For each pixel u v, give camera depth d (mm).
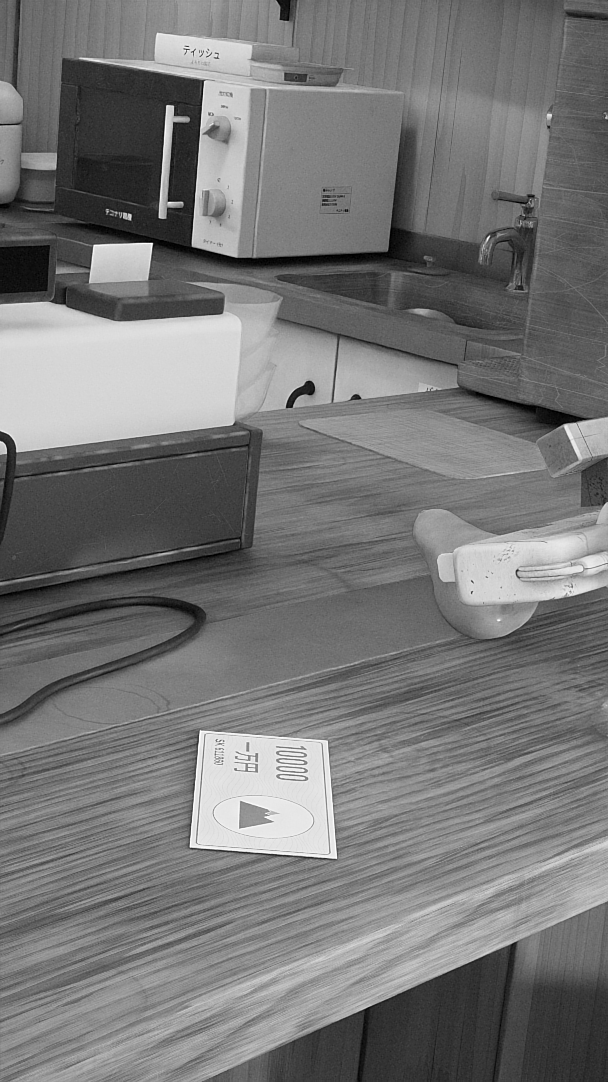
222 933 921
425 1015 1503
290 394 2830
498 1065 1591
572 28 1985
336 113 3042
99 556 1417
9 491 1281
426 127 3186
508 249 3101
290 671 1275
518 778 1137
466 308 3010
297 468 1808
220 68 3176
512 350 2514
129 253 1484
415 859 1019
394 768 1134
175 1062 855
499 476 1852
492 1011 1570
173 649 1294
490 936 1008
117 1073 829
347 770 1124
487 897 997
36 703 1172
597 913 1648
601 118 1975
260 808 1059
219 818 1042
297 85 3036
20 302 1356
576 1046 1680
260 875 984
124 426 1429
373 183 3143
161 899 949
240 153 2936
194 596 1413
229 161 2955
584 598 1492
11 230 1345
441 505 1728
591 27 1969
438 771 1136
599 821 1088
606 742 1206
